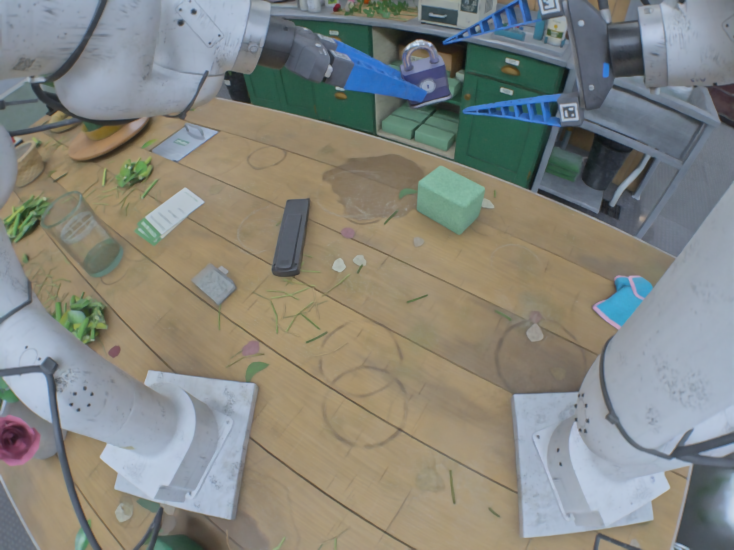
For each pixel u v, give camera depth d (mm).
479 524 393
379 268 638
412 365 530
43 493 404
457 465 441
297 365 539
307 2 1773
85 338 548
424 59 391
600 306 555
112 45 187
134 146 970
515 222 691
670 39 206
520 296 590
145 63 222
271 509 415
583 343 531
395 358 538
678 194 2049
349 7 1731
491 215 704
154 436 344
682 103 1107
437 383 511
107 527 388
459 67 2012
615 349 189
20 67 145
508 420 471
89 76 194
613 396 181
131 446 324
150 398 346
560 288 595
